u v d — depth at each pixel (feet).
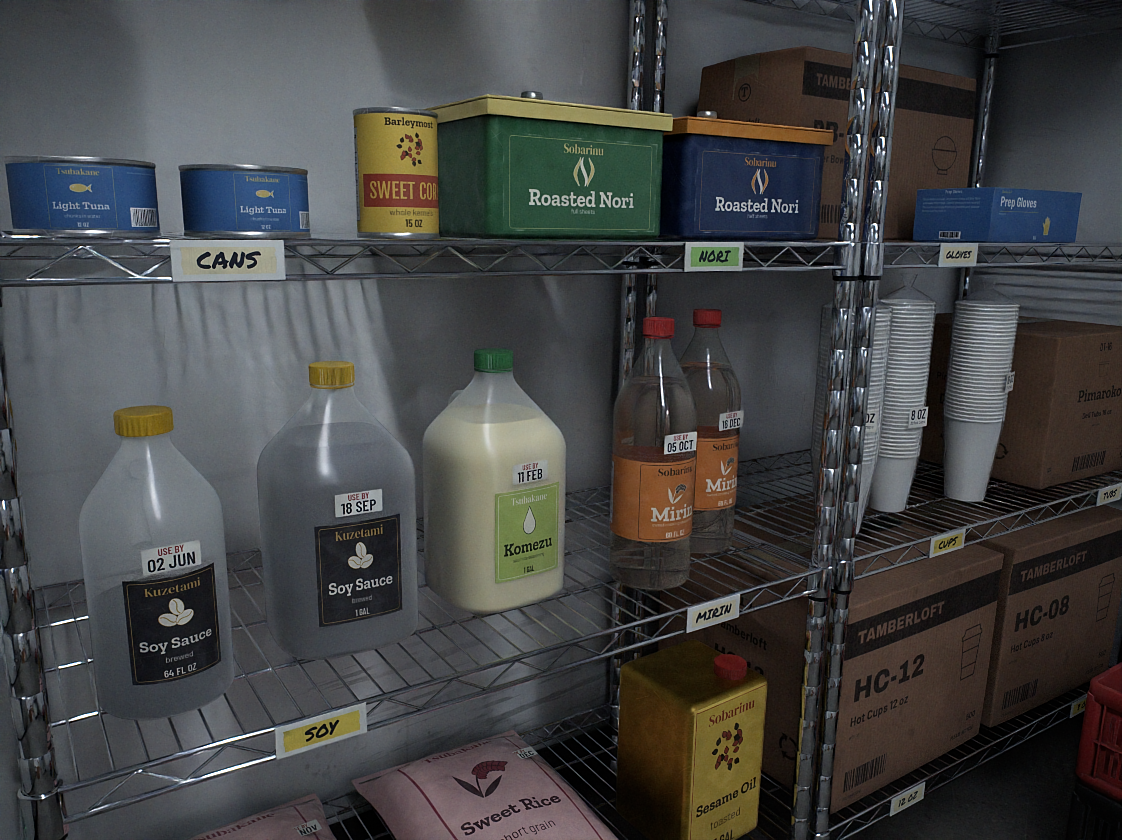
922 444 5.457
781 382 5.560
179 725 3.873
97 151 3.286
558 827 3.665
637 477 3.331
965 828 4.920
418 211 2.609
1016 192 4.115
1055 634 5.106
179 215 3.480
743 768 3.925
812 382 5.720
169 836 3.945
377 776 4.275
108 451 3.504
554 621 4.923
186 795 3.952
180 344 3.574
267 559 2.888
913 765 4.539
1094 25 5.478
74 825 3.710
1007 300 6.134
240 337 3.698
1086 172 5.610
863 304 3.542
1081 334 4.803
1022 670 4.994
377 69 3.795
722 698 3.757
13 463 2.008
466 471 3.079
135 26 3.275
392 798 3.958
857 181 3.354
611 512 3.482
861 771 4.267
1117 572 5.393
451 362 4.261
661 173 3.186
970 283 6.233
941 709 4.576
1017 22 5.468
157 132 3.382
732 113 4.295
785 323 5.477
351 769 4.392
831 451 3.589
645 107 4.593
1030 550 4.778
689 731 3.680
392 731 4.480
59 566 3.487
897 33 3.314
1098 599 5.316
